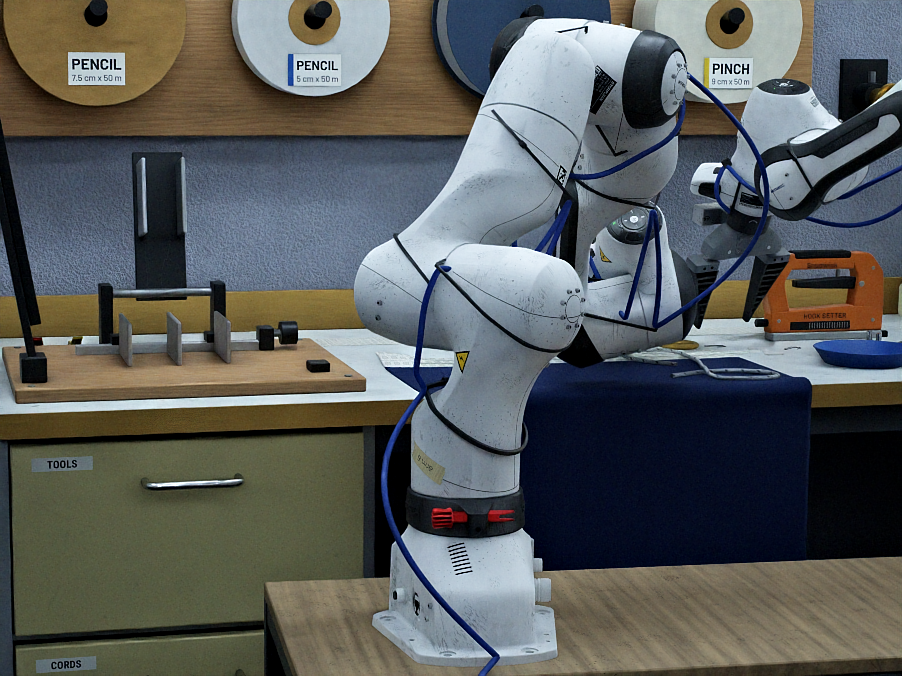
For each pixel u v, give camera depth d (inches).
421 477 78.48
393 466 121.13
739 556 99.45
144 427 90.96
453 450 77.51
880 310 116.01
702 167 108.08
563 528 96.82
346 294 117.97
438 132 117.86
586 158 90.39
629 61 82.38
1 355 106.74
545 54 80.17
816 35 124.50
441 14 114.75
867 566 89.92
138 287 105.24
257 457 93.40
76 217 114.24
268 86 114.90
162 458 92.24
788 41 118.08
